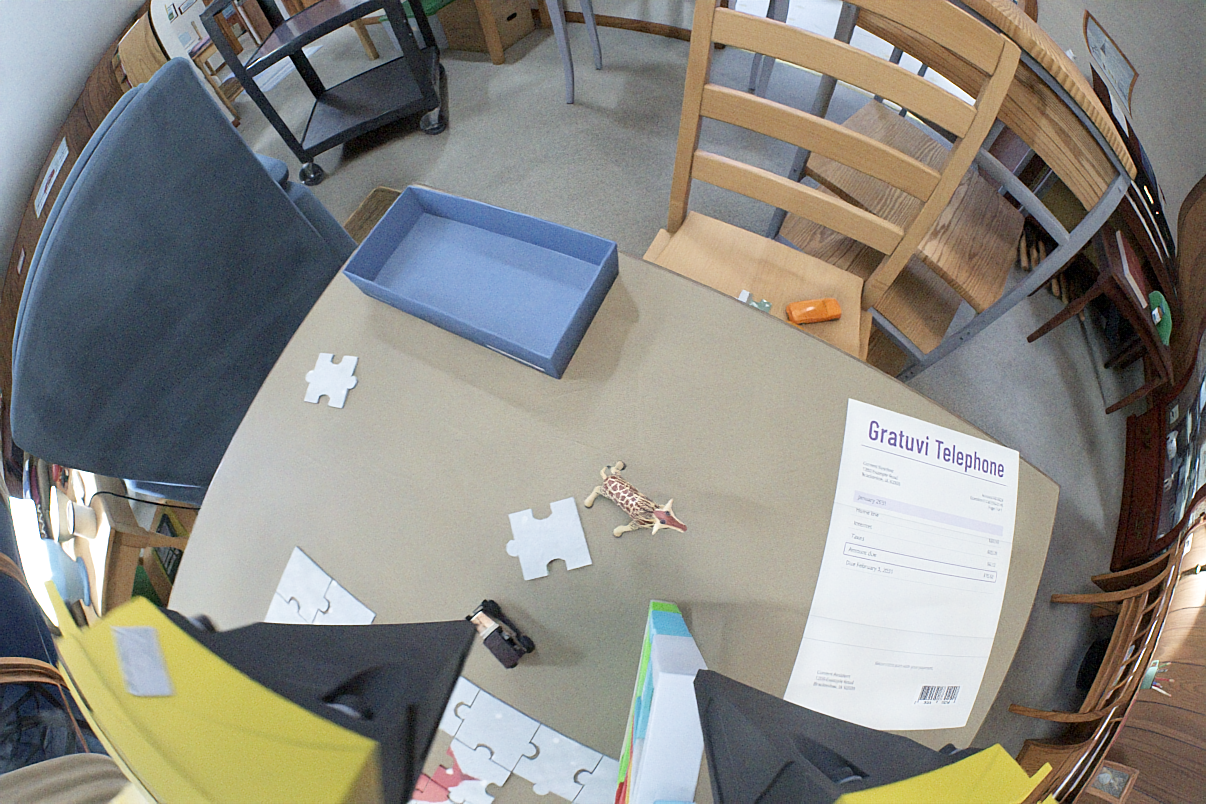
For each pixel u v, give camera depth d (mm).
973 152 358
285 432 377
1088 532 791
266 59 910
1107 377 941
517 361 375
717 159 587
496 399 367
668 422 347
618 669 288
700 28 419
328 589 320
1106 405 910
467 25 1619
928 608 273
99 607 435
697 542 315
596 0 1632
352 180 1514
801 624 285
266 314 759
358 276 371
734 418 343
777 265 682
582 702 282
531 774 260
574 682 287
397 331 400
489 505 338
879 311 847
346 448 365
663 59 1605
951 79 367
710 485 328
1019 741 590
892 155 434
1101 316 1023
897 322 835
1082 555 772
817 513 312
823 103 566
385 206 1371
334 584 321
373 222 1354
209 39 1328
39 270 162
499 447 353
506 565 321
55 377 269
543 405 361
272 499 355
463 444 356
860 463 319
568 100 1507
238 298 662
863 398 338
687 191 667
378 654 60
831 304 627
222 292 615
